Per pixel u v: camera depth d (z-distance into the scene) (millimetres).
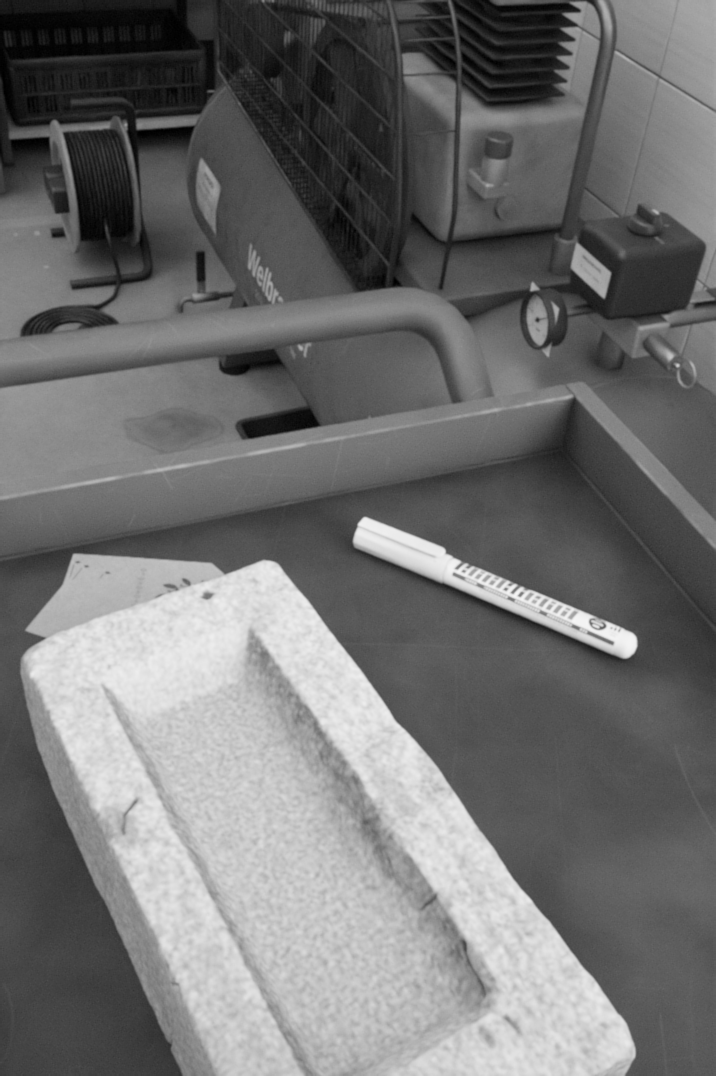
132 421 2012
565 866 389
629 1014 350
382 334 1385
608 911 377
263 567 404
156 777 337
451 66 1346
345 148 1346
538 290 1150
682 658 471
